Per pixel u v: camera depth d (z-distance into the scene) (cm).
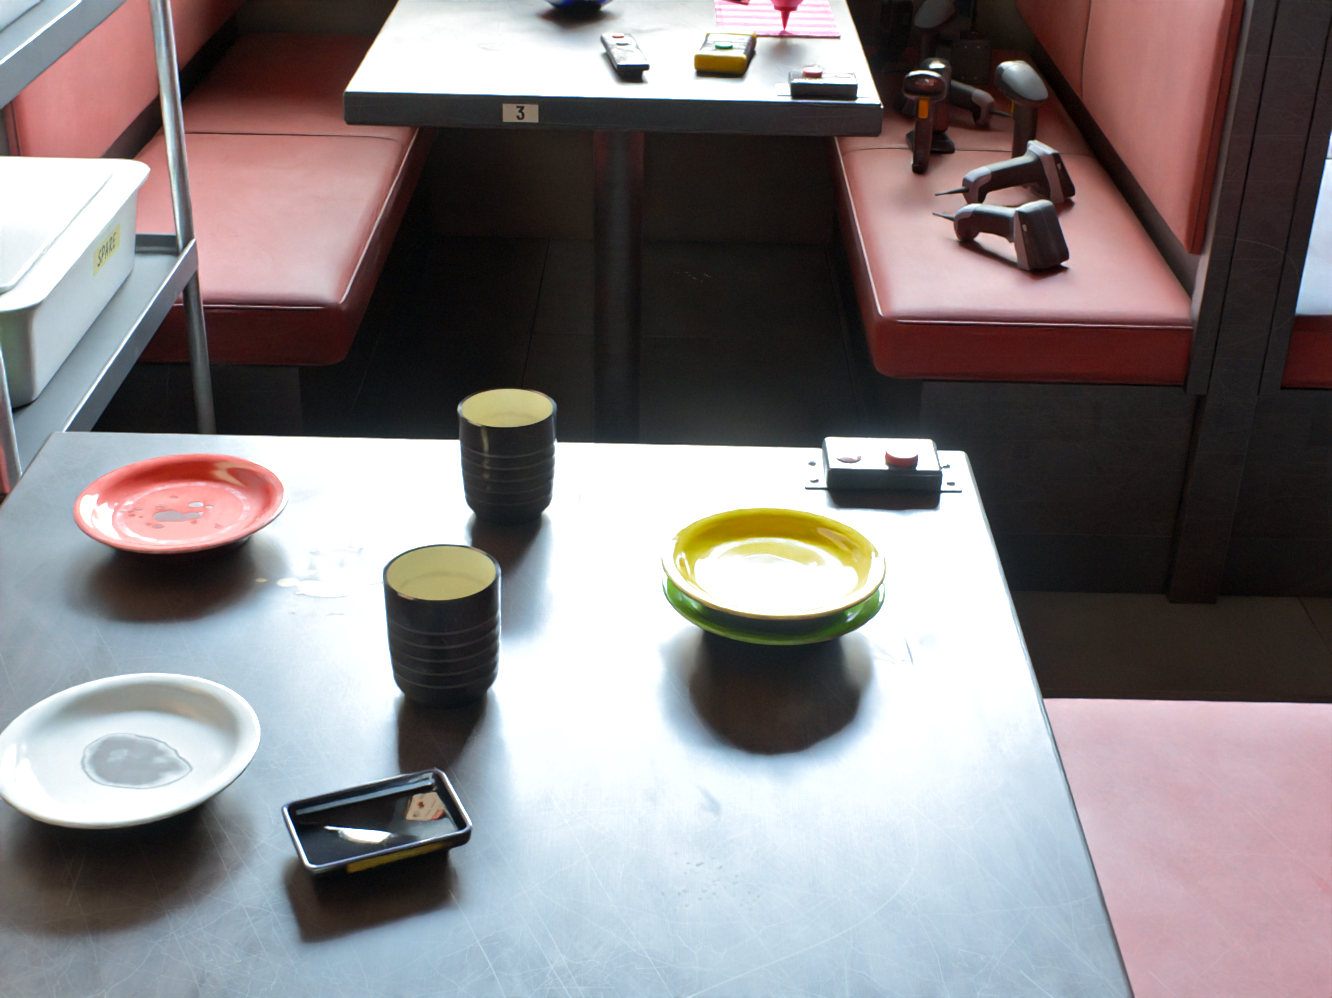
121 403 258.4
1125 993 93.2
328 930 96.0
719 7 282.0
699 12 280.5
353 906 97.7
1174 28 252.2
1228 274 245.1
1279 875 144.8
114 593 125.6
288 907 97.6
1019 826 105.0
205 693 110.2
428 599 116.7
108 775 104.2
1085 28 307.4
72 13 187.0
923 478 140.5
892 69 357.4
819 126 239.4
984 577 130.1
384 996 91.8
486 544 132.7
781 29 270.3
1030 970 94.5
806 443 315.0
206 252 262.6
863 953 95.4
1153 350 251.9
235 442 146.5
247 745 105.4
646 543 133.4
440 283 377.5
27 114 242.1
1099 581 271.4
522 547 132.5
